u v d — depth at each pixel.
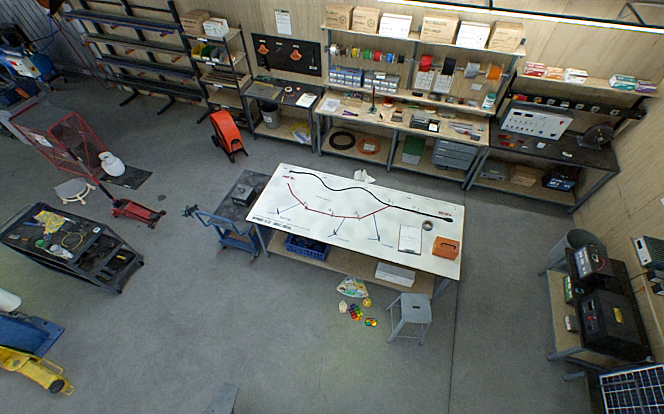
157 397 2.886
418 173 4.728
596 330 2.513
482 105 3.873
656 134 3.129
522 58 3.504
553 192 4.230
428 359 3.087
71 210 4.284
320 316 3.358
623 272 3.018
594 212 3.774
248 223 3.418
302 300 3.471
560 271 3.504
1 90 4.365
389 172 4.743
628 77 3.238
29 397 2.887
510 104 3.762
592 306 2.626
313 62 4.312
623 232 3.230
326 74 4.467
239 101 5.059
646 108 3.359
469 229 4.075
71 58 6.376
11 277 3.652
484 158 3.970
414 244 2.897
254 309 3.407
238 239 3.787
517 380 2.970
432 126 3.980
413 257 2.814
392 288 3.364
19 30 5.600
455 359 3.087
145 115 5.679
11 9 5.854
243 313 3.380
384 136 5.014
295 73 4.622
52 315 3.369
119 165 4.593
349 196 3.276
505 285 3.581
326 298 3.485
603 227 3.549
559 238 3.985
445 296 3.498
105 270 3.490
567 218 4.186
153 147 5.116
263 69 4.750
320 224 3.047
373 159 4.650
